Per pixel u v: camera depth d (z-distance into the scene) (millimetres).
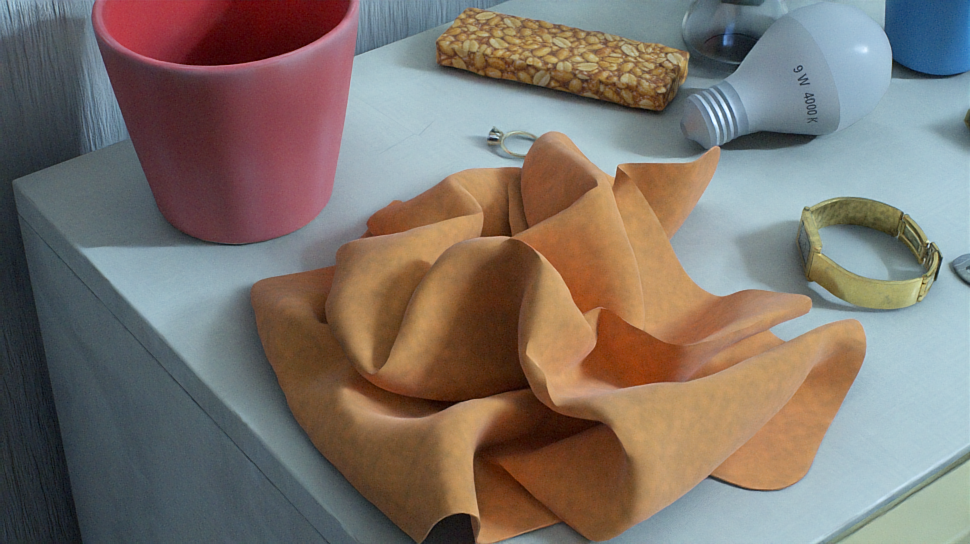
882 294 676
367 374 607
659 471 569
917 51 820
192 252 710
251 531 665
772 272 702
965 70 826
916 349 663
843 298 683
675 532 584
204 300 684
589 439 589
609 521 572
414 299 616
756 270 703
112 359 728
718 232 724
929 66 822
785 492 600
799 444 618
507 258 620
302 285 674
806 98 753
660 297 678
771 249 715
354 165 763
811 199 745
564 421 616
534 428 610
